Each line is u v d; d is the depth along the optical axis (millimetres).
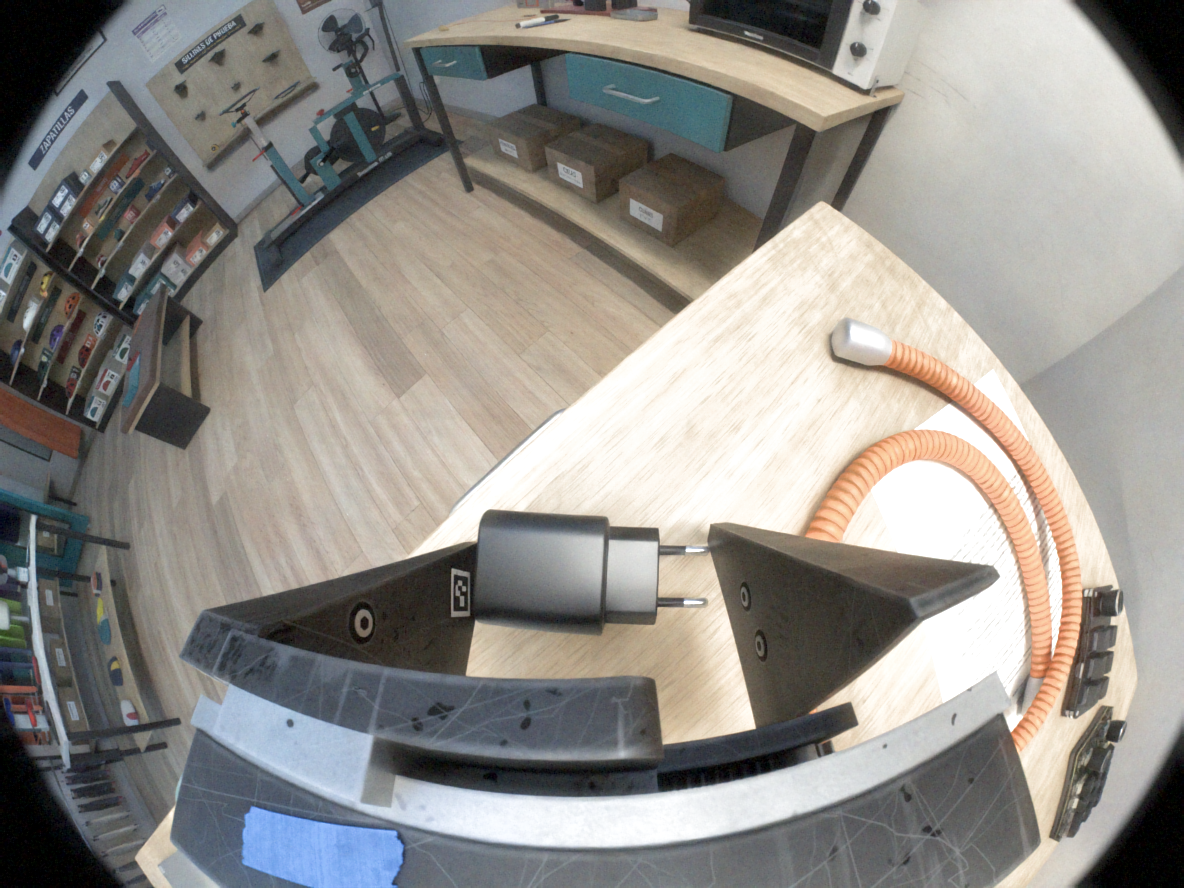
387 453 1140
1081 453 336
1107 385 291
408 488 1099
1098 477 267
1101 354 324
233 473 1164
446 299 1324
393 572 75
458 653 94
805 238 198
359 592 58
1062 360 491
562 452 163
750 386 167
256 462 1170
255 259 1651
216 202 1612
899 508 144
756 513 150
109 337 1294
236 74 933
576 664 135
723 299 184
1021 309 558
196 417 1222
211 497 1137
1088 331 373
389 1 1090
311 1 853
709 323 179
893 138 571
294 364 1303
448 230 1463
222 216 1645
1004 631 114
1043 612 99
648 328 1223
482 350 1236
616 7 571
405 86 1419
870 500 147
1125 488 189
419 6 1076
